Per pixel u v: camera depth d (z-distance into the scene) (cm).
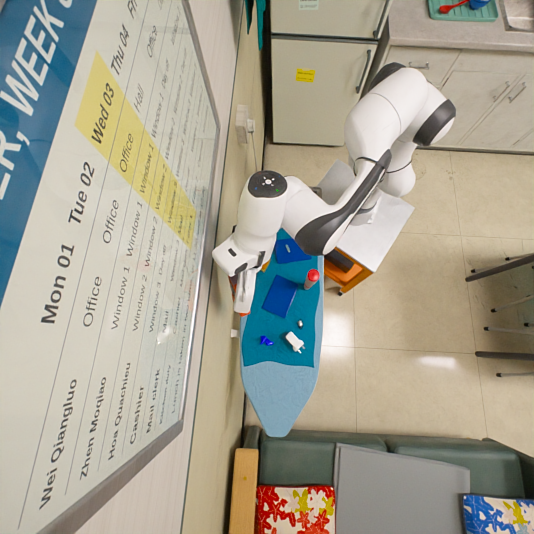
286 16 128.6
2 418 16.7
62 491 21.9
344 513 116.0
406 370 174.1
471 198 207.0
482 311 184.7
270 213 47.5
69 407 22.2
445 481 119.6
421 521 115.8
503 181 211.3
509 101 166.8
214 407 81.4
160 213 36.9
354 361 175.0
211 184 59.9
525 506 113.6
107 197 25.7
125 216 28.7
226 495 112.6
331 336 178.9
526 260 143.3
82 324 23.2
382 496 118.0
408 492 118.5
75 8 20.8
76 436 23.2
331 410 167.3
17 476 17.9
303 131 197.7
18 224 17.2
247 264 55.0
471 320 183.0
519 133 190.4
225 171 80.3
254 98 139.3
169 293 41.3
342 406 168.0
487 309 185.1
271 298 101.7
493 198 207.3
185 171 45.4
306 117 185.4
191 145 47.6
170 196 39.9
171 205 40.4
